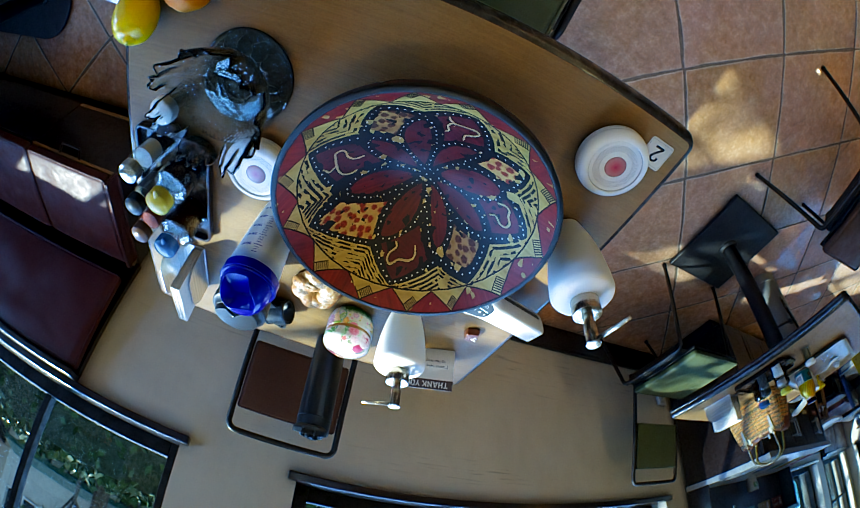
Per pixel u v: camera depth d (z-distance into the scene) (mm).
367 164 420
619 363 1954
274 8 328
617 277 1635
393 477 1156
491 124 316
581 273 405
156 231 581
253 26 341
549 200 354
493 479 1276
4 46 811
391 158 427
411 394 1405
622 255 1535
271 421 1121
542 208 372
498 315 570
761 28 776
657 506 1459
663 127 392
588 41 944
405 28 345
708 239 1395
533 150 311
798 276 1547
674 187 1263
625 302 1762
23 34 789
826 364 858
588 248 434
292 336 783
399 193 465
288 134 440
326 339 637
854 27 616
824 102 869
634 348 2076
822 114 905
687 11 815
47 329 835
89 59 967
